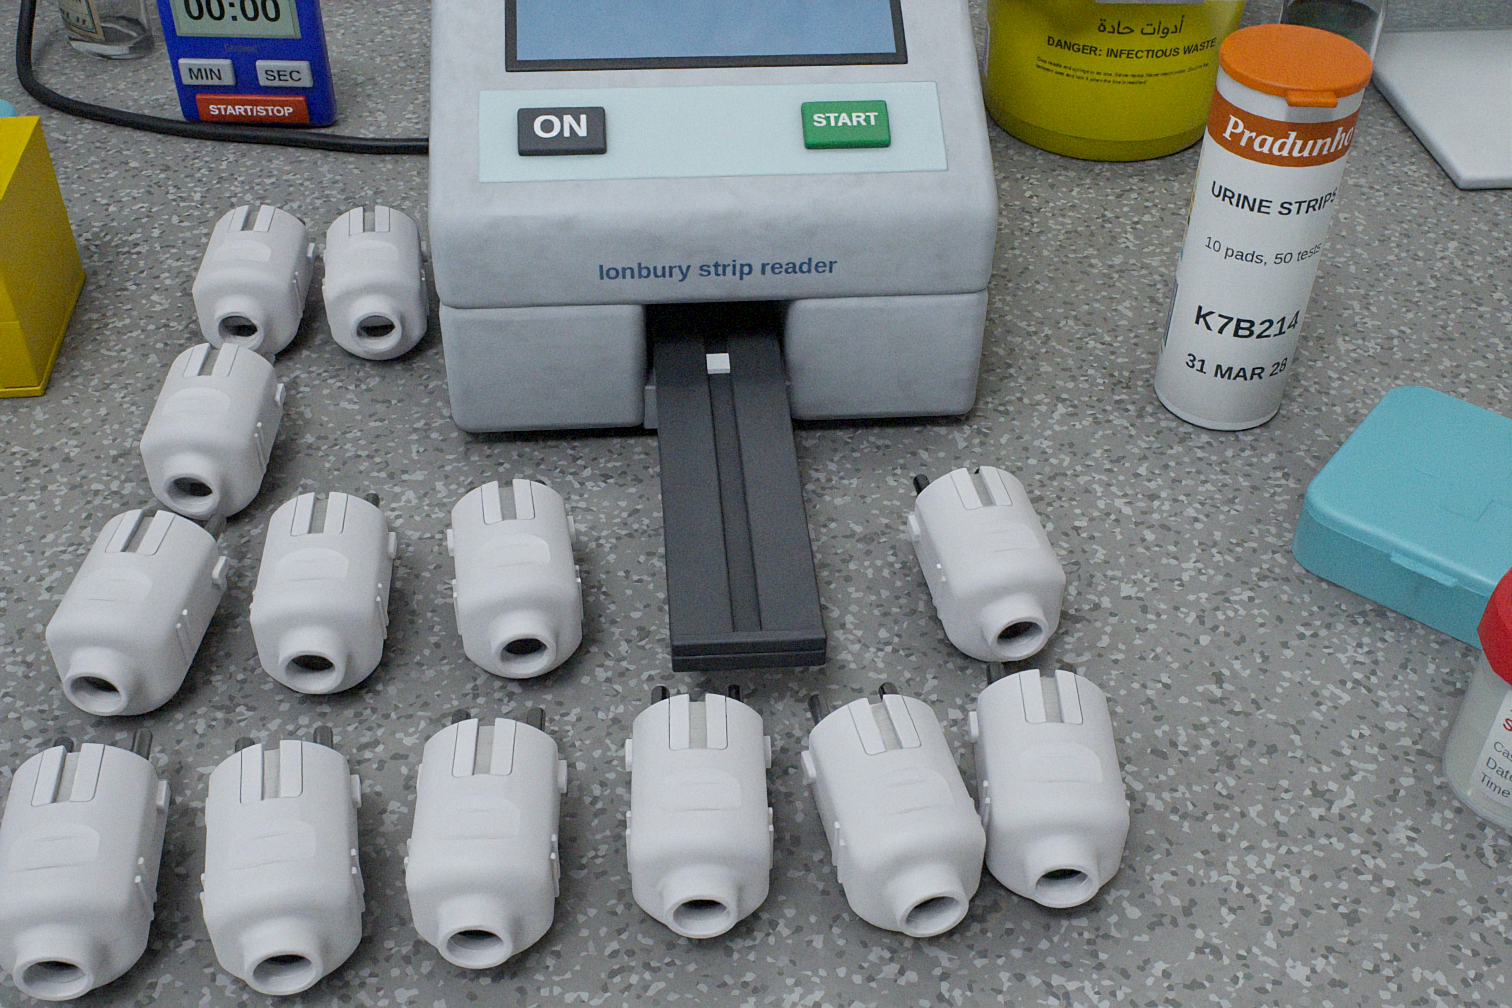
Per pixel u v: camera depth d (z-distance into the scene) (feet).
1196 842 1.363
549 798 1.270
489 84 1.631
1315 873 1.341
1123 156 2.236
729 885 1.228
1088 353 1.901
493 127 1.608
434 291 1.982
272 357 1.760
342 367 1.860
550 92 1.629
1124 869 1.341
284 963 1.219
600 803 1.387
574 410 1.718
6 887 1.175
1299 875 1.339
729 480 1.562
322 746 1.288
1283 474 1.736
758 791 1.270
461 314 1.633
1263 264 1.649
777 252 1.615
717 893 1.214
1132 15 2.093
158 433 1.583
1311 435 1.788
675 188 1.592
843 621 1.558
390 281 1.799
